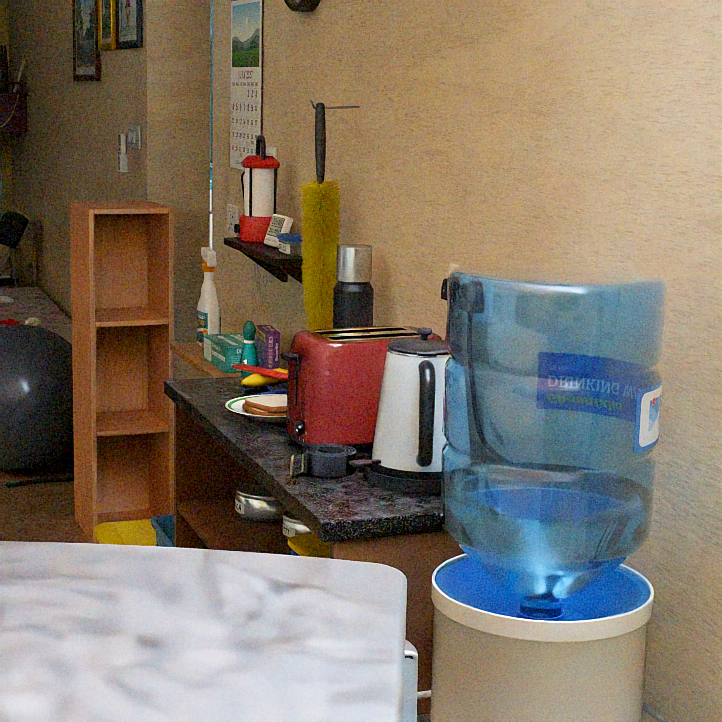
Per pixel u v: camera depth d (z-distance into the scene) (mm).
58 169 7112
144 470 5016
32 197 8089
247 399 2681
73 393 4868
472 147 2508
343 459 2275
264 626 1394
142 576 1528
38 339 5389
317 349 2400
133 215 4835
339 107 3014
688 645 1927
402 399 2199
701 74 1840
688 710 1934
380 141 2926
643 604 1769
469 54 2503
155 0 5006
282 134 3559
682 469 1922
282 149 3565
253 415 2605
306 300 3078
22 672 1272
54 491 5293
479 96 2471
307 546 2586
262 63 3696
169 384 2961
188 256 5217
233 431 2567
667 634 1976
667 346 1944
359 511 2098
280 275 3559
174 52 5062
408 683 1494
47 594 1467
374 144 2959
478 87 2474
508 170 2378
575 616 1874
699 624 1900
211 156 9644
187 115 5120
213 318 3910
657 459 1981
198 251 5226
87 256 4546
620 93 2031
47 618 1401
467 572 1912
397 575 1550
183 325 5258
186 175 5159
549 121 2235
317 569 1563
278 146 3595
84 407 4711
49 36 7203
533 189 2296
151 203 4765
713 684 1875
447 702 1802
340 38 3127
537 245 2291
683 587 1933
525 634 1710
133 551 1609
